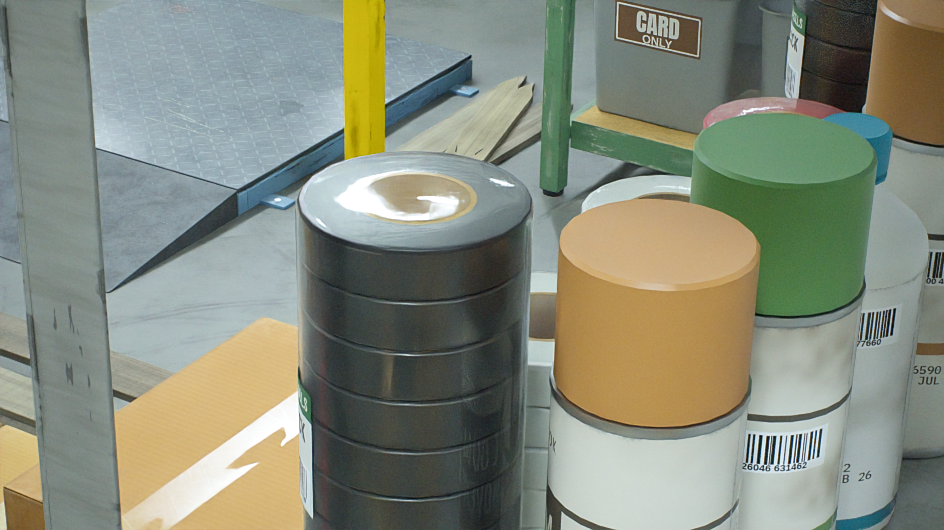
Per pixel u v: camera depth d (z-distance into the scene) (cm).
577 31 511.9
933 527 86.5
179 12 501.7
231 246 402.7
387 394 68.5
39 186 63.4
